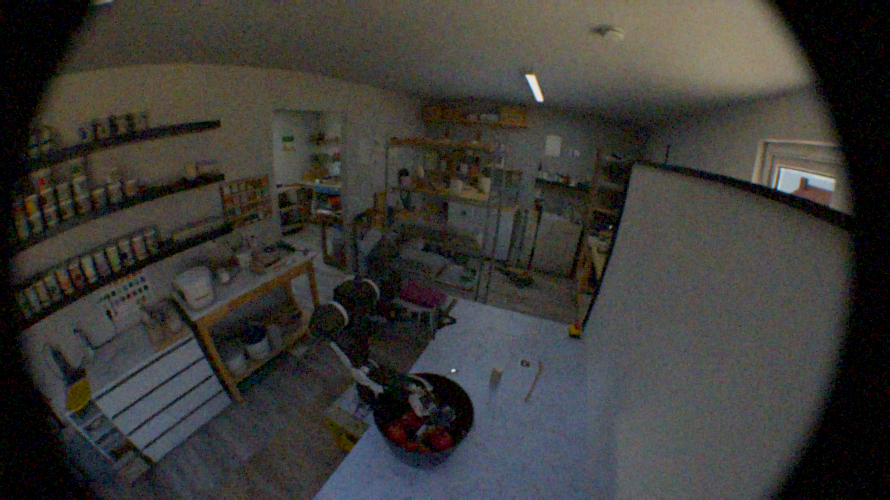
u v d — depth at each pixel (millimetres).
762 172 769
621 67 1196
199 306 1258
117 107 753
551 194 3785
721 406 264
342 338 839
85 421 507
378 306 1183
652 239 797
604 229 3497
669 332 552
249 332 1787
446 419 668
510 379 1185
